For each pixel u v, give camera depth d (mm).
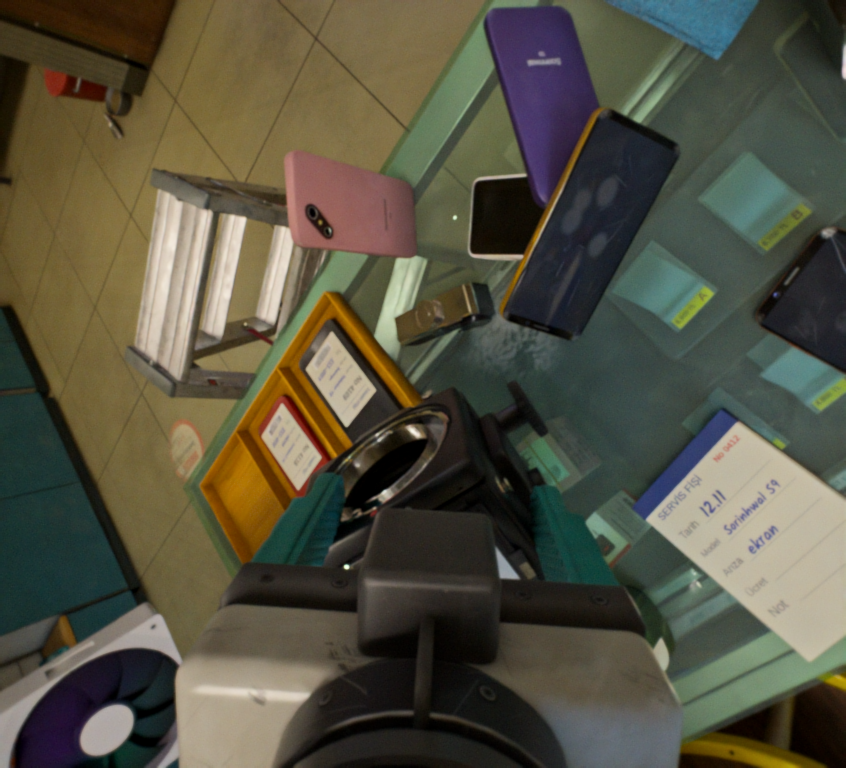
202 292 1129
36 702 379
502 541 253
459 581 124
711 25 387
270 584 157
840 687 801
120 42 2341
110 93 2641
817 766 640
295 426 663
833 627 370
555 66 431
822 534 370
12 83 3383
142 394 2771
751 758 666
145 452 2794
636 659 131
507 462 284
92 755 407
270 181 2091
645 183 409
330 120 1890
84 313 3065
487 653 126
